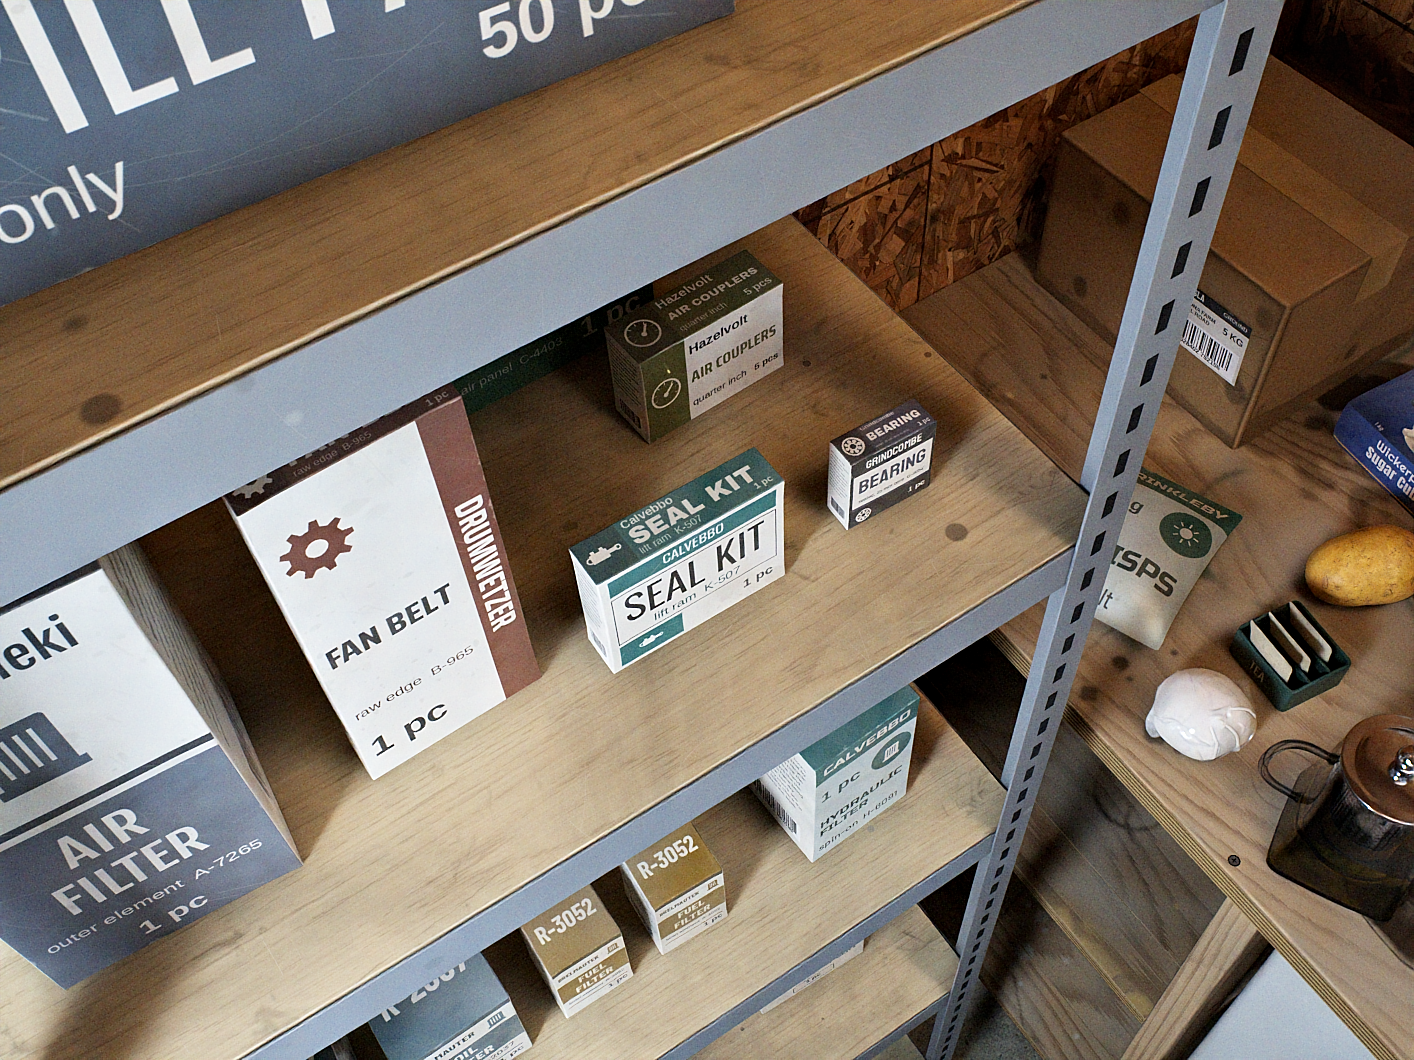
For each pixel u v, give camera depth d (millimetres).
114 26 380
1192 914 1533
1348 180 1317
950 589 823
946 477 871
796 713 781
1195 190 625
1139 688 1240
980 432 891
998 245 1553
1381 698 1218
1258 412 1354
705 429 907
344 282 419
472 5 433
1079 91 1443
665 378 867
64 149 398
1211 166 618
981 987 1988
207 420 404
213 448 413
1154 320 688
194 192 429
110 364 405
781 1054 1460
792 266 990
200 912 727
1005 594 825
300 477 590
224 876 715
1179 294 684
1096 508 807
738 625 818
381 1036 979
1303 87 1402
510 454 905
